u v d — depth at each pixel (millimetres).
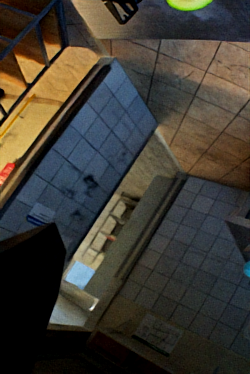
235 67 1663
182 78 1983
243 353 2571
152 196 4011
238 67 1651
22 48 1991
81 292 5870
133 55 1975
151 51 1858
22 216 1958
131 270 3333
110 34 569
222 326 2747
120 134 2414
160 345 2869
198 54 1700
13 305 54
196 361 2687
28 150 1958
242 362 2542
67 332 2808
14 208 1888
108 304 3234
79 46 2134
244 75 1689
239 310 2757
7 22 1754
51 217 2151
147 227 3477
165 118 2602
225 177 3183
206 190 3441
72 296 5866
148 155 3602
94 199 2449
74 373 2589
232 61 1629
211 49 1616
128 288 3263
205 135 2562
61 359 2774
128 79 2258
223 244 3100
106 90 2130
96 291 3699
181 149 3040
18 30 1794
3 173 2976
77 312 5145
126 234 3902
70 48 2210
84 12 537
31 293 60
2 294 52
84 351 3077
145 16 486
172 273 3162
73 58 2323
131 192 5767
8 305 53
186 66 1849
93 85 2021
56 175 2061
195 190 3493
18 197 1884
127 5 478
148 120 2628
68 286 5997
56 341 2658
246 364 2522
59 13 1823
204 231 3238
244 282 2855
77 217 2369
